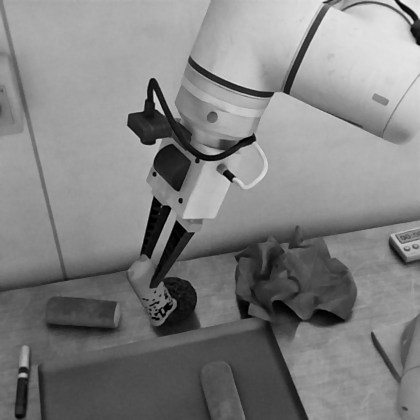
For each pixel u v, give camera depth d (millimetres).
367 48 734
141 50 1191
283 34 741
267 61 756
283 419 1174
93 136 1272
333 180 1442
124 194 1362
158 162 844
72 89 1209
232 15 748
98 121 1256
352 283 1343
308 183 1434
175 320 1315
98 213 1377
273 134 1346
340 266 1400
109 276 1439
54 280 1458
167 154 839
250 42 751
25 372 1251
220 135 806
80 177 1319
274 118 1324
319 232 1522
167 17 1165
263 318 1304
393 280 1398
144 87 1234
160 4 1150
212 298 1383
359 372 1239
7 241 1375
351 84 737
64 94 1212
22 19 1121
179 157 832
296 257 1345
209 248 1488
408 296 1366
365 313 1338
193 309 1329
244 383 1230
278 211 1464
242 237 1487
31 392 1236
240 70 764
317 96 760
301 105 1319
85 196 1347
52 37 1148
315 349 1280
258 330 1317
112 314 1317
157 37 1183
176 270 1444
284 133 1349
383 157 1432
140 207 1388
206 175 822
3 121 1148
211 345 1295
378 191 1484
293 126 1344
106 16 1144
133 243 1440
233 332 1314
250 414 1184
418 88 726
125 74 1212
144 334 1323
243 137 814
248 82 771
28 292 1415
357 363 1254
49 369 1265
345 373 1239
